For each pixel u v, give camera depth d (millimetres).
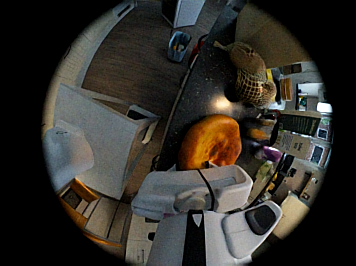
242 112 229
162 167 193
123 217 831
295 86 718
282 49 71
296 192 545
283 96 291
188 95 168
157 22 575
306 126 158
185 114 177
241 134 251
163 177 127
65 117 92
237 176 103
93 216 474
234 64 162
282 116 266
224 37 147
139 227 591
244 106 226
